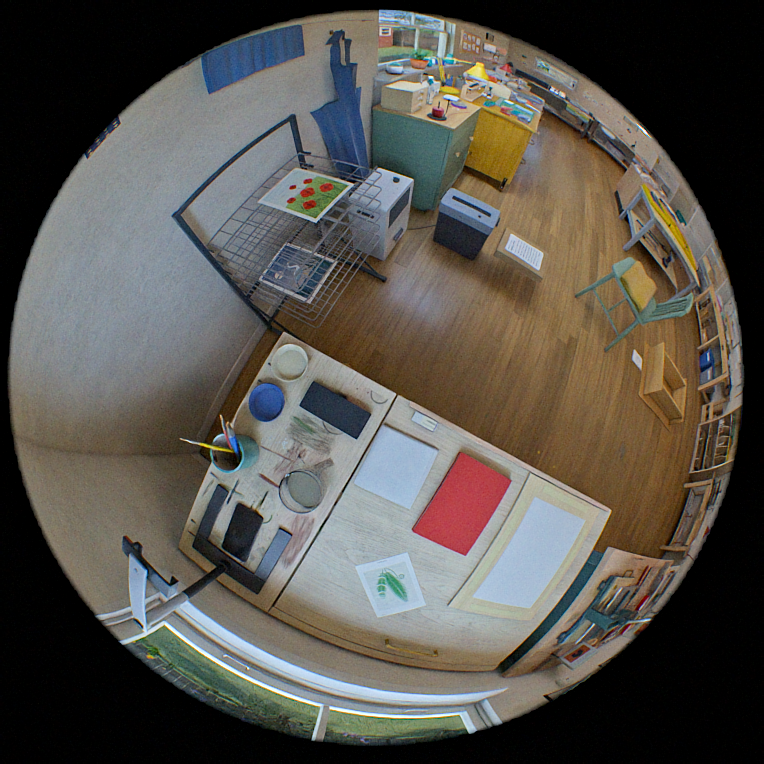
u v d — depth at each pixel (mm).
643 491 1323
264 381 665
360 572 578
